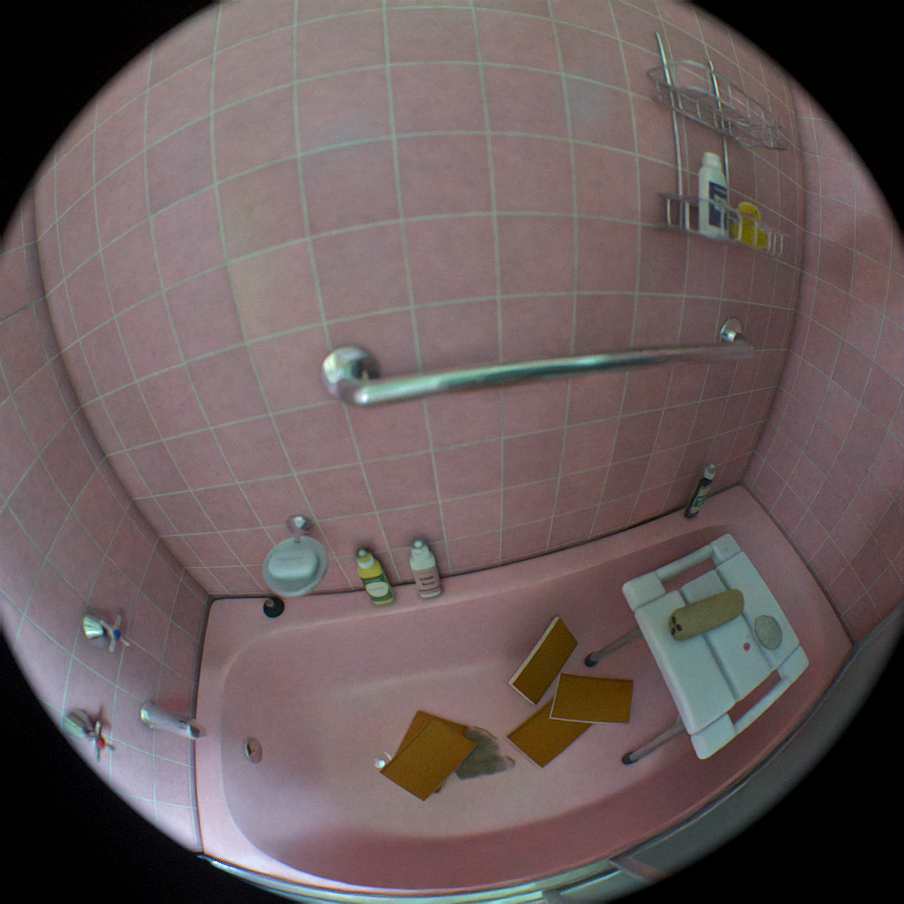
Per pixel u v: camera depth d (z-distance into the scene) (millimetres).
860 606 289
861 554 330
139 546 458
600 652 690
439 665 783
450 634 740
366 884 159
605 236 391
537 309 439
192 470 469
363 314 403
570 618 805
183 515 515
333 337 411
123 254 260
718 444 689
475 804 461
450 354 455
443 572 722
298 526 558
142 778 150
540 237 384
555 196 354
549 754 551
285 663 643
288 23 143
